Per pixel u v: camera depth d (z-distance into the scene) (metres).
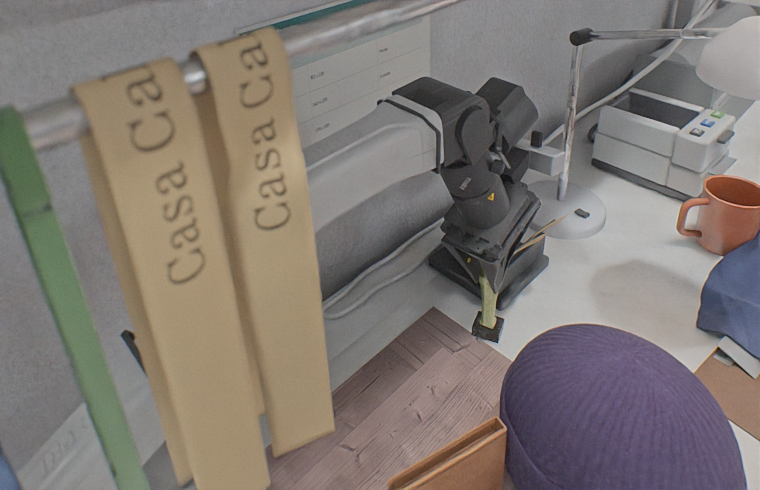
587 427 0.458
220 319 0.307
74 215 0.513
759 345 0.652
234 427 0.338
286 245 0.324
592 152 1.075
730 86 0.580
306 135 0.681
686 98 1.014
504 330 0.705
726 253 0.798
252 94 0.289
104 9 0.482
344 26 0.329
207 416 0.319
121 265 0.303
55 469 0.376
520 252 0.753
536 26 1.001
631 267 0.794
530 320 0.717
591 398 0.466
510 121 0.582
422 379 0.644
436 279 0.790
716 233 0.795
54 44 0.462
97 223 0.530
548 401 0.486
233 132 0.288
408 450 0.571
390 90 0.767
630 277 0.776
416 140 0.485
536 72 1.048
